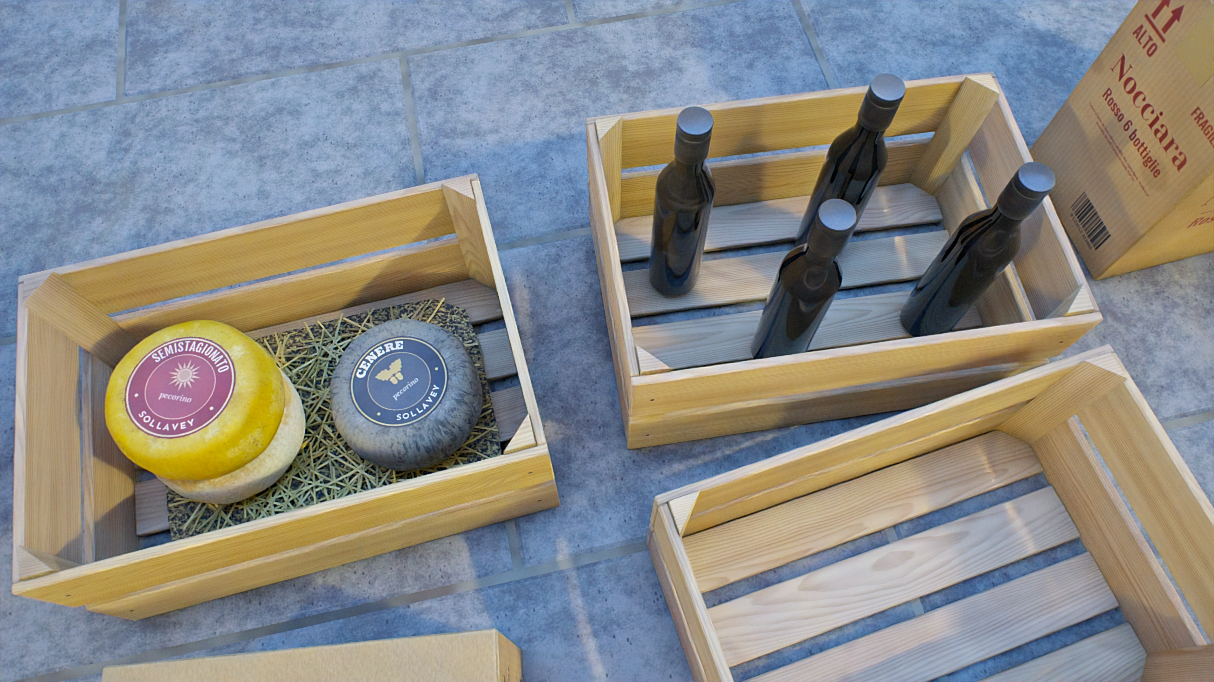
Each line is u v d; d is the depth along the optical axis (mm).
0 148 1070
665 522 678
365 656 626
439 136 1081
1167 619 765
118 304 837
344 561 836
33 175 1053
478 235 865
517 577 851
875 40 1155
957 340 749
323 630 826
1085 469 818
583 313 974
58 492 734
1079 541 866
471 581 849
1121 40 868
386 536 796
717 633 813
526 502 824
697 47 1147
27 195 1040
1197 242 966
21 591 652
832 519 861
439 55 1139
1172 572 741
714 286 975
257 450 769
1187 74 798
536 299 981
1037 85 1123
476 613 834
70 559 726
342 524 723
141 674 620
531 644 822
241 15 1169
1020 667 801
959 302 851
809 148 1076
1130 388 729
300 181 1050
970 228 780
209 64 1131
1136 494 758
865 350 743
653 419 823
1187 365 950
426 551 859
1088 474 816
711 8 1178
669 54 1142
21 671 808
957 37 1158
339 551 798
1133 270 997
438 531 831
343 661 625
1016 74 1131
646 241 1000
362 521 731
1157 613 776
